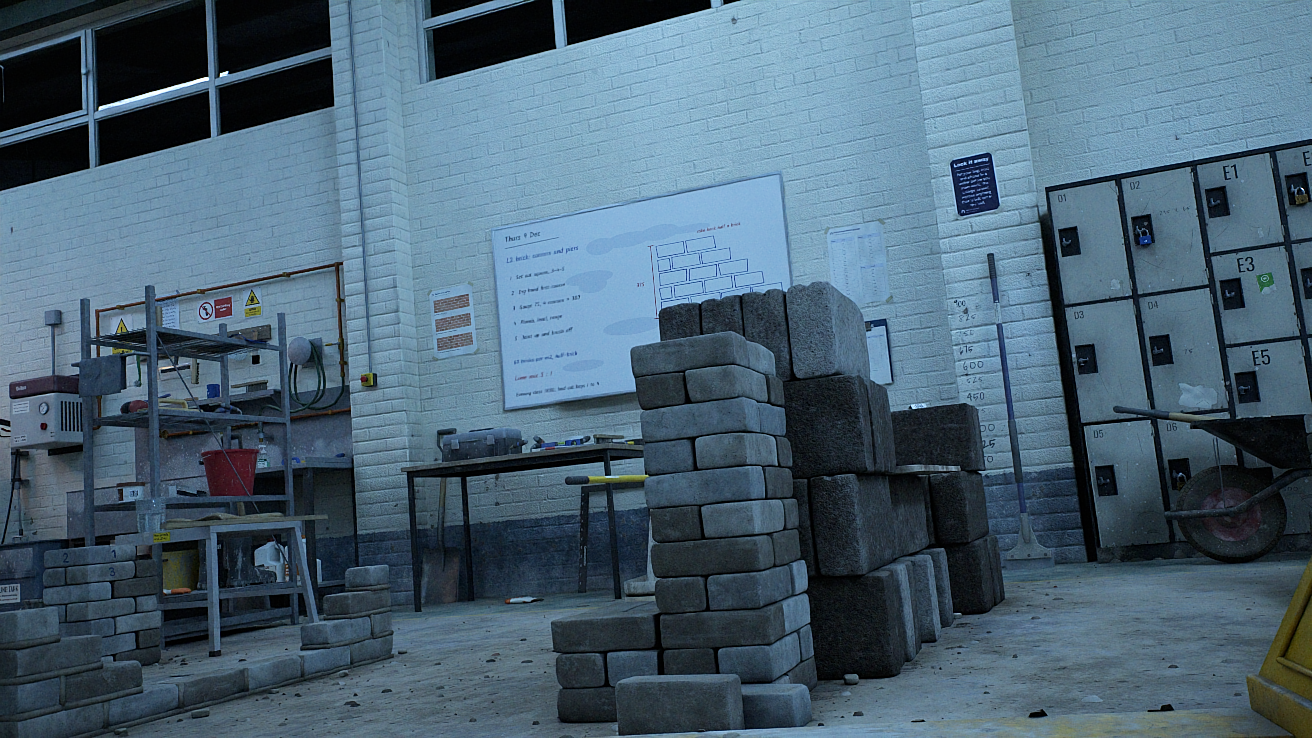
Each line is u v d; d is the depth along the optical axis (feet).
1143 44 17.372
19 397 24.206
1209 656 7.202
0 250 26.209
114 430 24.406
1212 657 7.155
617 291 20.234
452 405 21.335
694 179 19.931
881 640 7.456
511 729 6.809
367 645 11.218
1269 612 9.054
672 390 6.879
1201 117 16.970
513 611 16.542
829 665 7.572
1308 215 15.076
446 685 9.075
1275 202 15.232
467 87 21.883
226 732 7.729
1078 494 16.150
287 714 8.300
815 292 7.856
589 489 20.091
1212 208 15.553
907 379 18.216
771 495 7.025
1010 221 16.835
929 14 17.593
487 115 21.654
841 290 18.750
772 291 7.978
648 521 19.643
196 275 23.969
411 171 22.185
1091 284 15.996
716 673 6.501
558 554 20.224
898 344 18.323
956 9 17.440
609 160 20.591
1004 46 17.117
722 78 19.914
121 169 25.050
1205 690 6.120
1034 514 16.325
